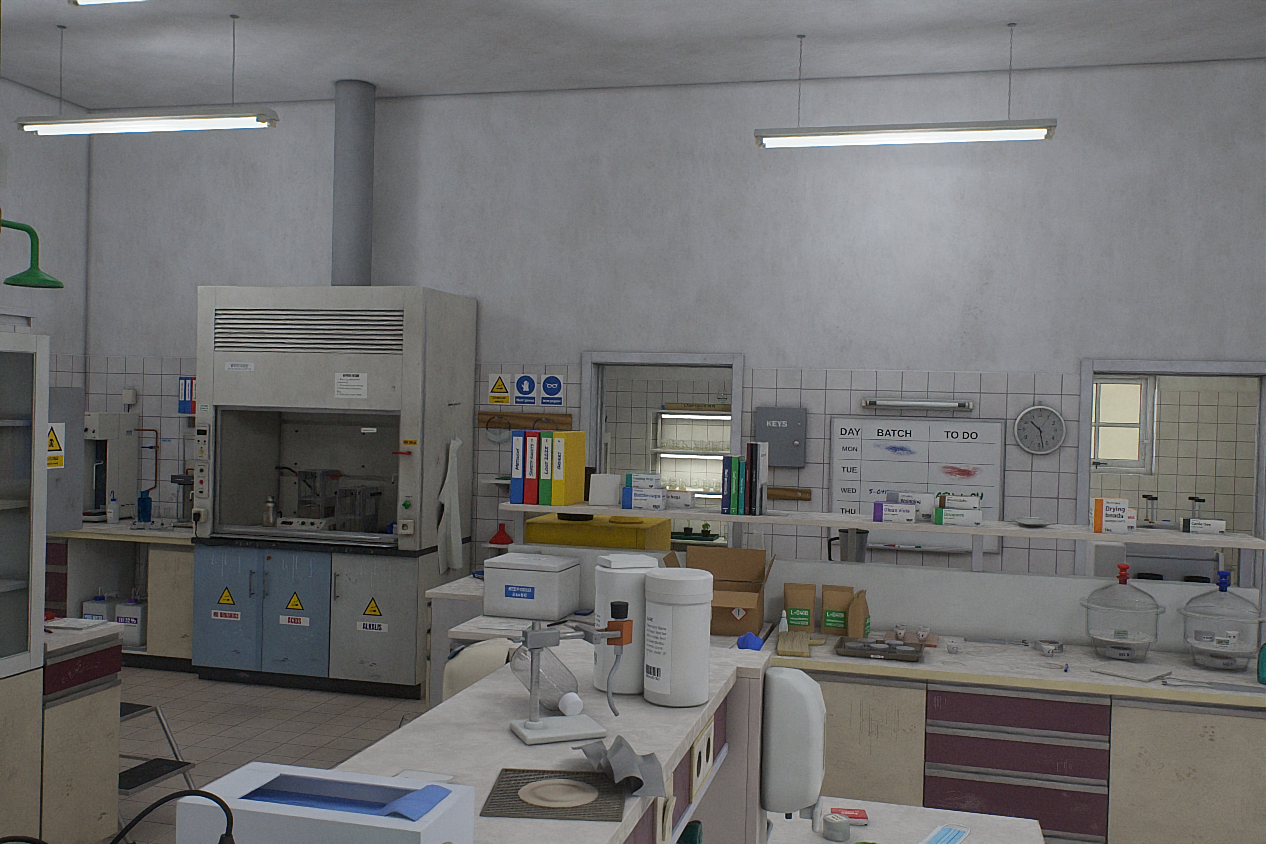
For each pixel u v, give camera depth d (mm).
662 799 1416
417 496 6626
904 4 5582
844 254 6843
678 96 7084
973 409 6660
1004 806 3895
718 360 7011
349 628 6756
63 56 6847
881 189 6787
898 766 3980
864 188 6811
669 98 7098
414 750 1404
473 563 7434
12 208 7472
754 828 1902
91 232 8135
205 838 1020
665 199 7109
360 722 6234
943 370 6708
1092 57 6332
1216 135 6341
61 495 4276
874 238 6799
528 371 7331
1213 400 9642
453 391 7080
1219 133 6337
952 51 6287
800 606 4510
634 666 1698
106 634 4258
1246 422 9581
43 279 5195
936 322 6715
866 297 6813
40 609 3946
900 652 4073
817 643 4270
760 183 6963
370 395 6697
